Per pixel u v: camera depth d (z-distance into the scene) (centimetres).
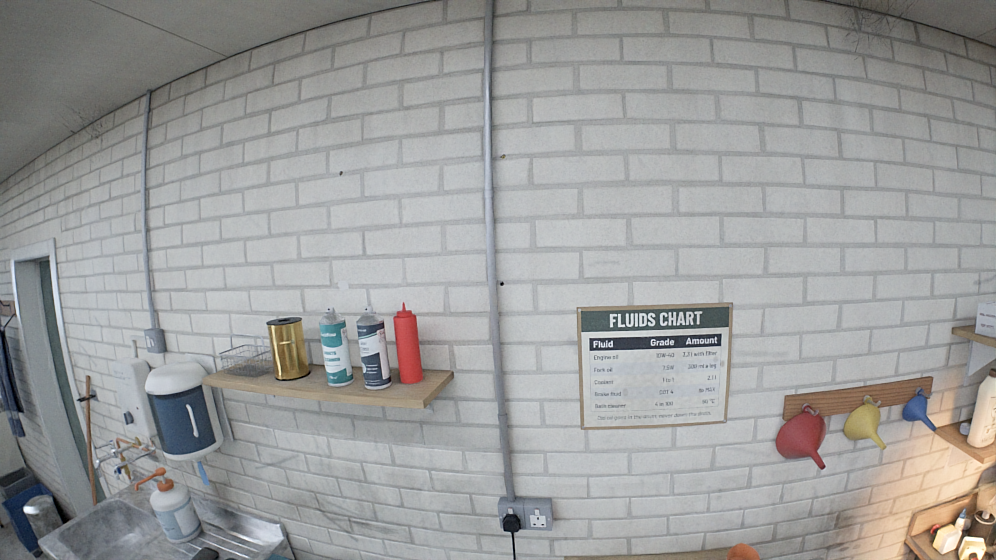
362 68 92.6
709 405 99.6
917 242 93.9
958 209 92.4
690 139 93.0
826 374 98.8
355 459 105.5
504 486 104.7
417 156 94.9
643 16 89.7
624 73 91.6
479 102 93.4
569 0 89.7
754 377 99.3
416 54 92.2
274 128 94.7
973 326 93.8
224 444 107.6
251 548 99.0
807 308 96.9
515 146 94.3
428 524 107.1
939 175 91.2
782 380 99.2
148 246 100.4
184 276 101.2
